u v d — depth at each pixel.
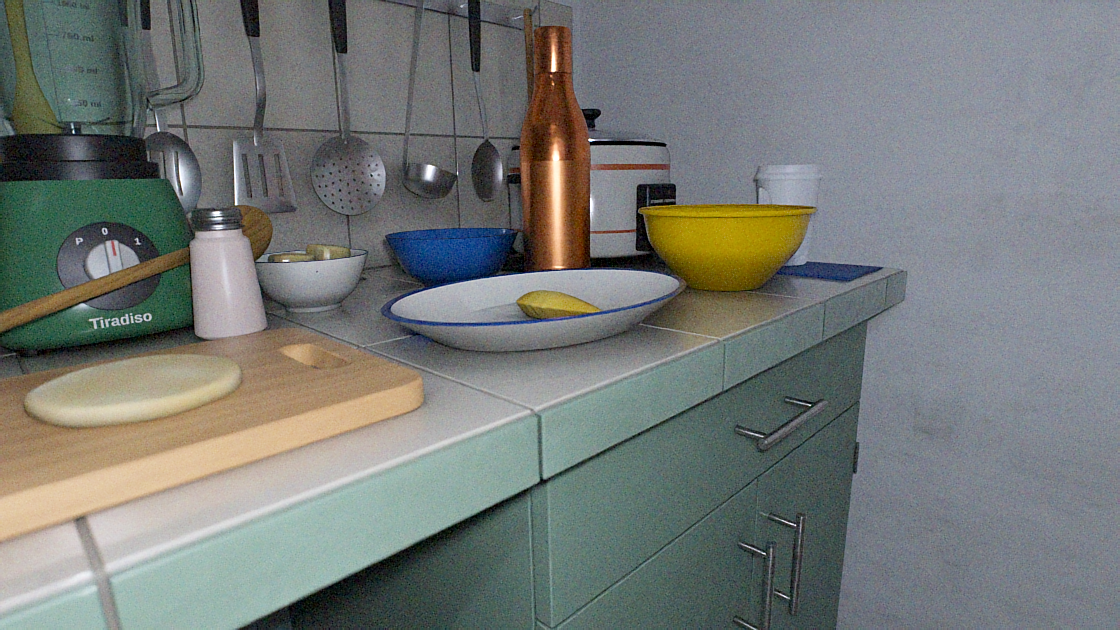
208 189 0.742
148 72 0.644
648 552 0.514
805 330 0.578
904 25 0.782
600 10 1.125
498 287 0.602
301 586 0.244
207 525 0.222
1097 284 0.687
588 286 0.629
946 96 0.763
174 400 0.287
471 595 0.505
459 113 0.988
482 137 1.030
